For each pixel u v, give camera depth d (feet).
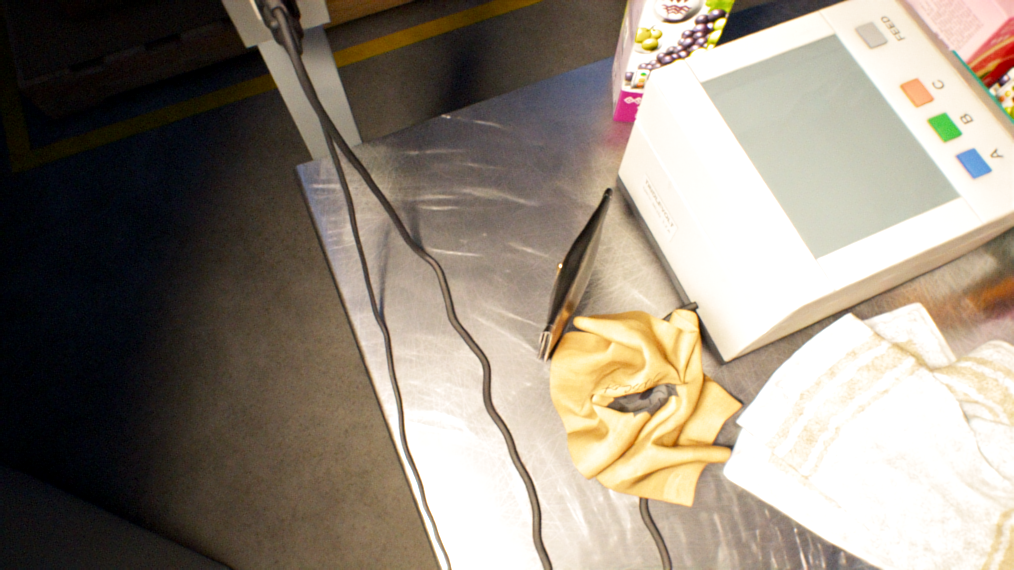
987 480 1.697
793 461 1.785
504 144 2.209
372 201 2.120
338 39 5.639
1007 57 2.030
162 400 4.475
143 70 5.211
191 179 5.108
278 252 4.896
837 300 1.645
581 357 1.927
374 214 2.103
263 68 5.511
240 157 5.189
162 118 5.306
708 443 1.810
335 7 5.446
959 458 1.737
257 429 4.416
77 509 3.871
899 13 1.721
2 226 4.929
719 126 1.579
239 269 4.839
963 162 1.546
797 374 1.893
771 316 1.539
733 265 1.617
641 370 1.691
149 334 4.644
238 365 4.575
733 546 1.759
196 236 4.930
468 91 5.466
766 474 1.816
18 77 4.934
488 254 2.059
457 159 2.184
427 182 2.149
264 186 5.098
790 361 1.906
